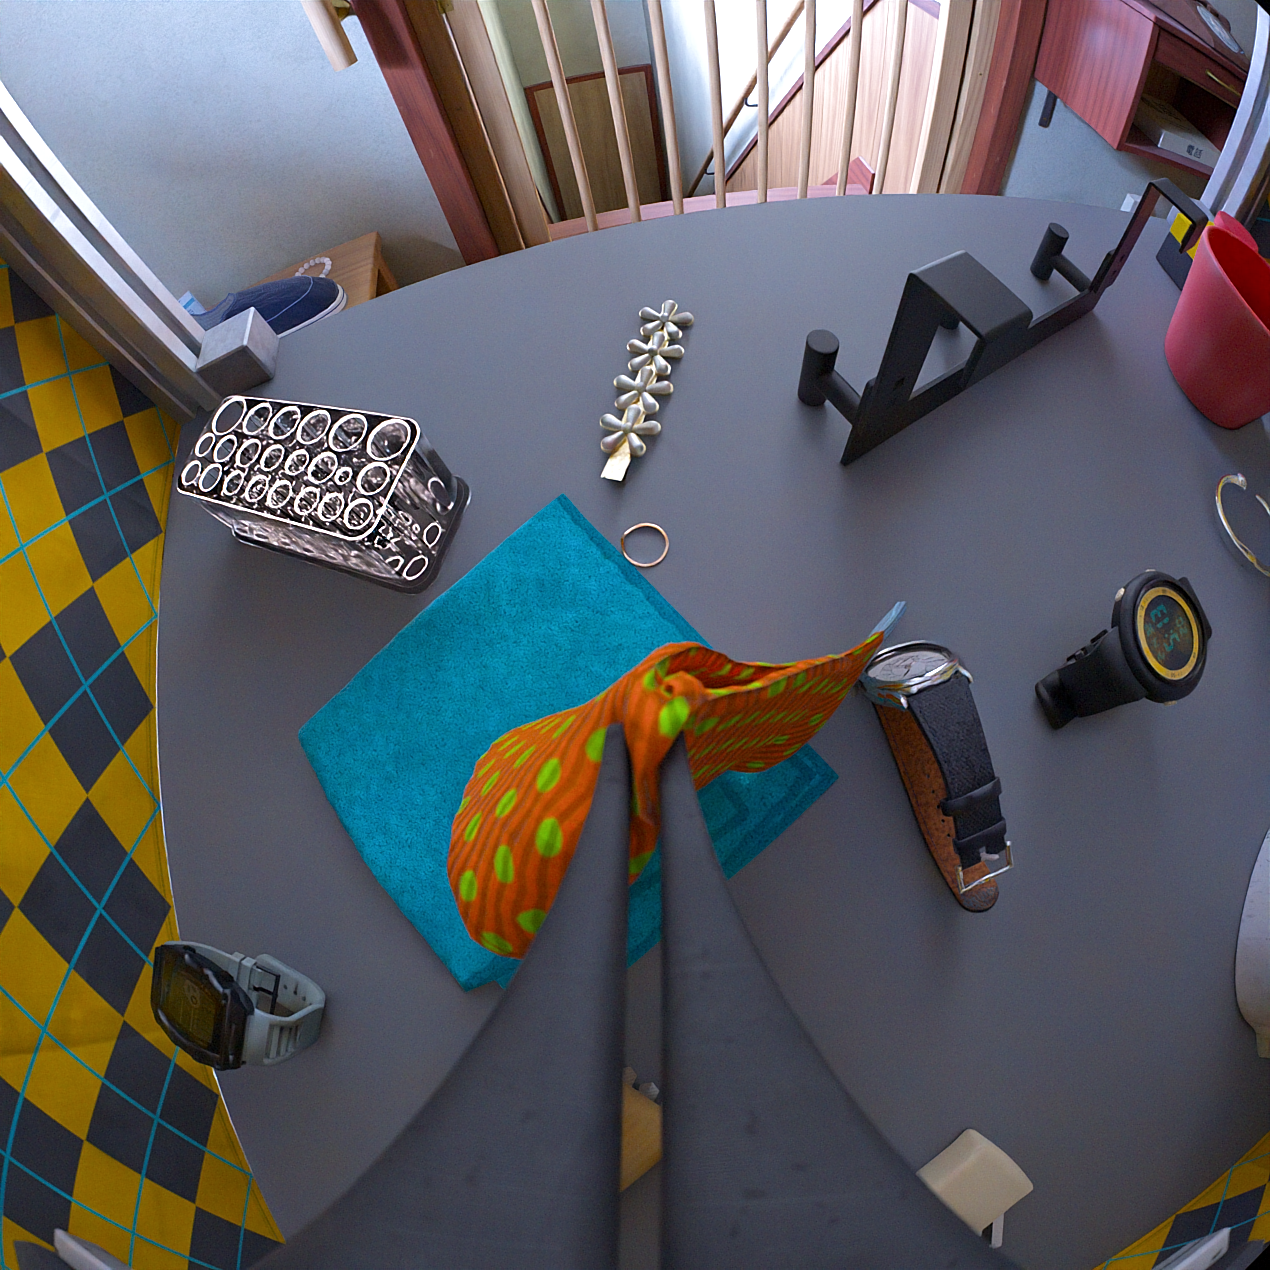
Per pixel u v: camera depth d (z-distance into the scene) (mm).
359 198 754
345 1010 232
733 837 232
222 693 281
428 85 591
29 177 133
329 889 248
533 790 115
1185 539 239
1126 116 432
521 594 265
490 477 292
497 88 660
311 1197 201
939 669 201
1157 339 273
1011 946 206
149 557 300
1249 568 223
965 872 206
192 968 176
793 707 159
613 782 87
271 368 333
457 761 249
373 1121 214
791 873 229
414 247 878
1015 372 276
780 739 212
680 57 2374
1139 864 204
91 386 251
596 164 3879
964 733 190
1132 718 223
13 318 179
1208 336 212
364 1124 214
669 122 768
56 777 200
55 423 223
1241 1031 157
